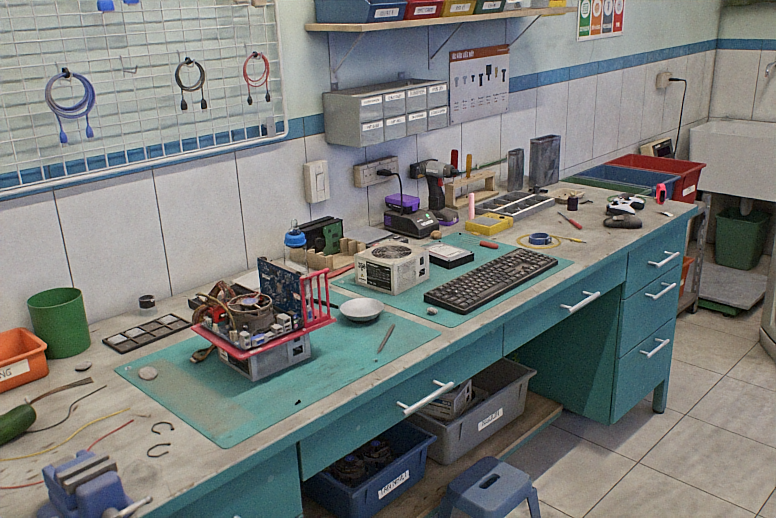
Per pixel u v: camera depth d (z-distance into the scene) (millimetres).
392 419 1544
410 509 2088
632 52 3480
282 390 1442
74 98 1611
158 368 1545
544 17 2884
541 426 2503
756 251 4106
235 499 1267
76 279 1729
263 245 2116
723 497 2337
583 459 2550
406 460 2083
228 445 1273
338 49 2153
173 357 1592
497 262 1999
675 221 2400
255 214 2069
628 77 3508
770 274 3186
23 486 1187
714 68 4249
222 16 1851
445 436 2216
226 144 1919
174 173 1853
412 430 2223
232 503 1264
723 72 4219
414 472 2162
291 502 1373
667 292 2529
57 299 1672
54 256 1678
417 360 1543
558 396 2584
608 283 2166
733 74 4183
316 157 2187
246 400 1412
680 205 2516
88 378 1519
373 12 1917
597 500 2346
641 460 2533
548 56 2967
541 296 1863
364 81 2258
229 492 1253
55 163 1633
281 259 2157
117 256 1791
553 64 3007
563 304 1988
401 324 1705
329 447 1417
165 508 1144
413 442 2231
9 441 1313
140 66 1724
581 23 3085
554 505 2332
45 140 1605
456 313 1750
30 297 1616
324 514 2082
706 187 4037
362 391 1433
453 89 2572
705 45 4084
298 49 2047
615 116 3502
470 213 2420
